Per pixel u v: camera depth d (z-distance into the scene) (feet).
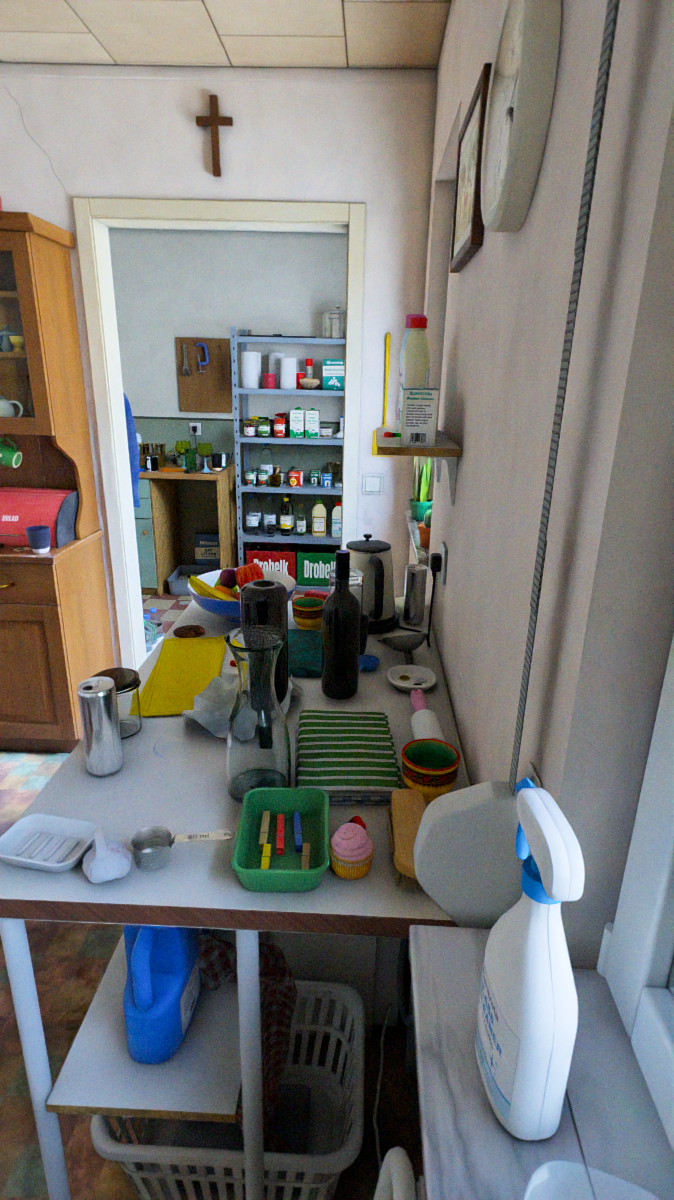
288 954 4.981
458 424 4.529
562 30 2.267
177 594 15.265
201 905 2.690
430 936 2.278
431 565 4.982
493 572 3.097
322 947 4.943
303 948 4.954
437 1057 1.881
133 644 9.889
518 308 2.773
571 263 2.045
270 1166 3.720
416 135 7.562
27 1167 4.376
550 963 1.570
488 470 3.324
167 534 15.530
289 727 4.040
